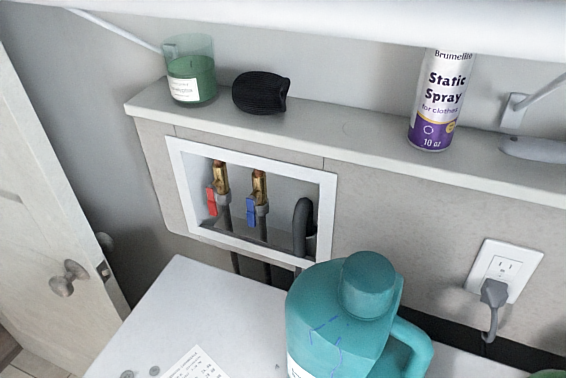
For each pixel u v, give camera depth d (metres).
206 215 0.795
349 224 0.605
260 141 0.556
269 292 0.728
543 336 0.586
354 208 0.581
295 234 0.668
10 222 0.844
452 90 0.442
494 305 0.528
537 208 0.465
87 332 1.131
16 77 0.572
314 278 0.471
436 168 0.473
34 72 0.850
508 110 0.500
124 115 0.817
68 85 0.831
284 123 0.562
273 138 0.543
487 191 0.462
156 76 0.716
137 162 0.899
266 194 0.713
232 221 0.890
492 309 0.524
